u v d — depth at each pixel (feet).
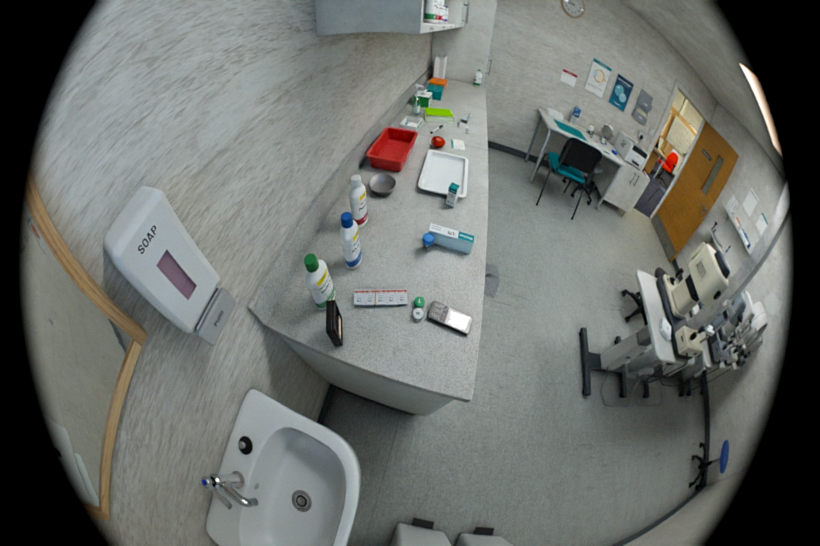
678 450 2.448
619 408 3.810
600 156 5.533
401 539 2.197
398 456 3.627
